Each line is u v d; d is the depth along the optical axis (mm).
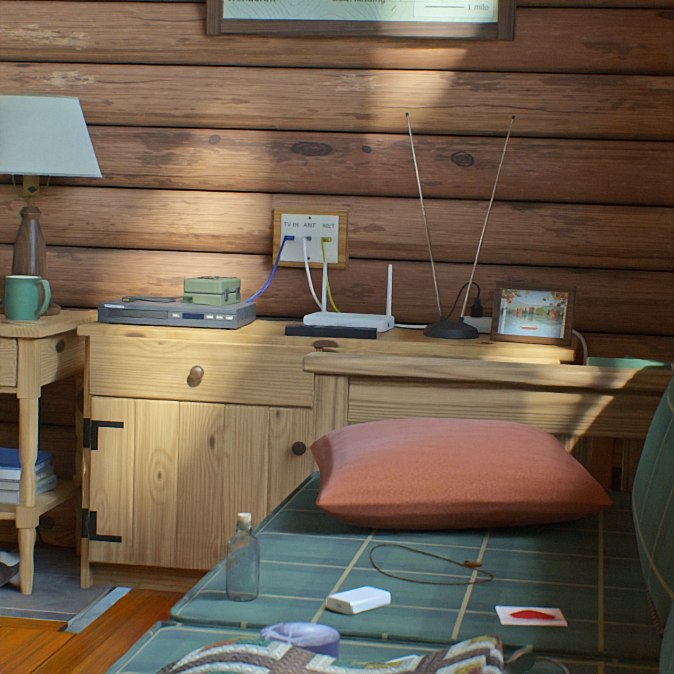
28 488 3361
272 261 3728
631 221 3566
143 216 3756
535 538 2167
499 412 2606
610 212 3582
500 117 3586
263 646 1439
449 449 2190
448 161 3620
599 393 2575
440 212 3637
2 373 3334
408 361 2608
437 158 3624
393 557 2028
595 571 1990
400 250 3664
